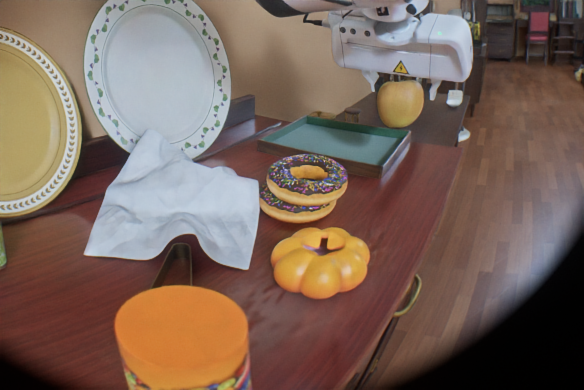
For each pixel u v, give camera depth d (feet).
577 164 5.113
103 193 1.541
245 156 2.099
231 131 2.537
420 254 1.004
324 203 1.305
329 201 1.307
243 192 1.478
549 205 4.186
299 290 0.867
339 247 0.971
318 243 1.010
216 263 1.097
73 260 1.026
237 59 2.857
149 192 1.466
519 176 5.629
